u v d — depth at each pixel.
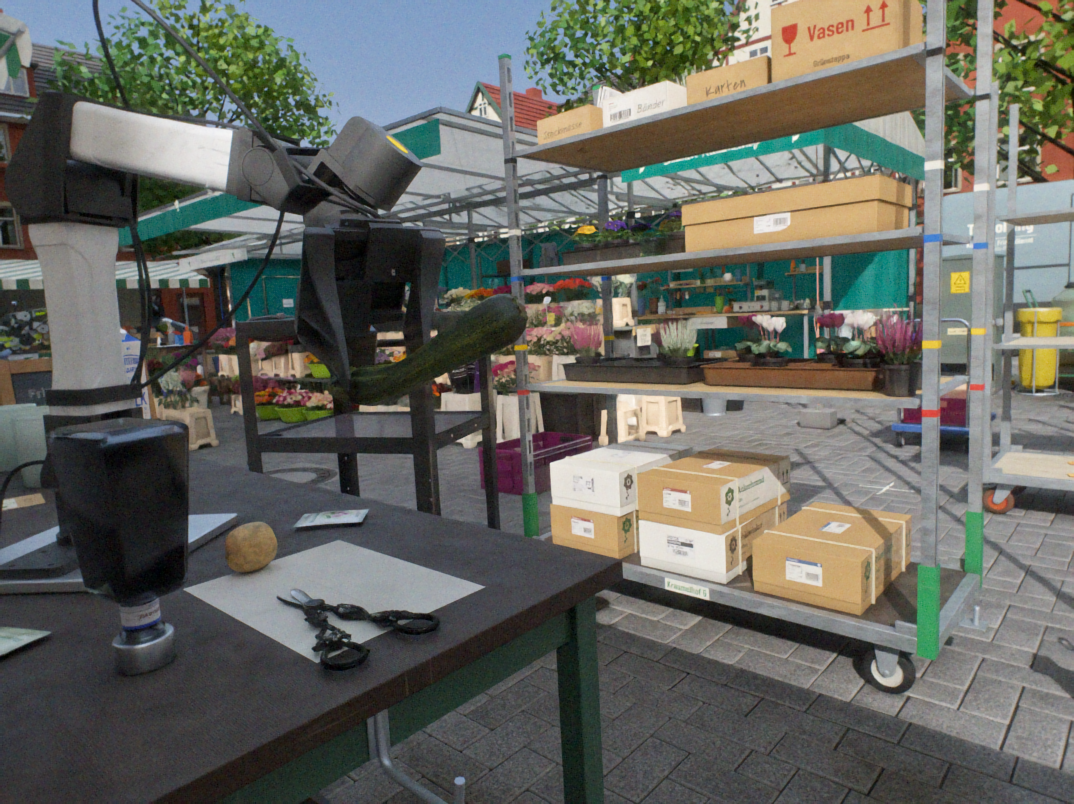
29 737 0.432
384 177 0.614
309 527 0.844
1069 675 1.887
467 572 0.669
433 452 2.172
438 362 0.540
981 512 2.056
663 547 2.224
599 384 2.397
